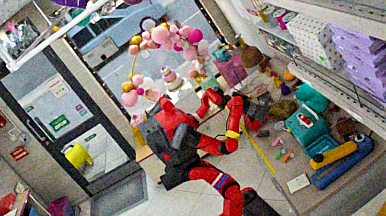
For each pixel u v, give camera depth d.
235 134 1.668
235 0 2.609
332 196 1.149
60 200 3.972
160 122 1.869
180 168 1.871
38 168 4.028
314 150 1.358
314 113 1.424
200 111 2.138
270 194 2.292
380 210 0.893
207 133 3.195
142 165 3.327
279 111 1.771
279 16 1.568
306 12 0.549
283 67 2.214
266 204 2.047
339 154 1.153
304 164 1.384
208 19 3.564
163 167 3.316
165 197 3.168
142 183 3.644
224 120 3.151
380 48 0.461
